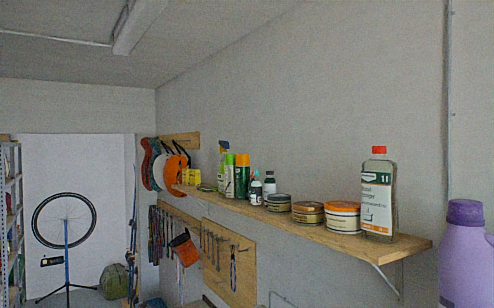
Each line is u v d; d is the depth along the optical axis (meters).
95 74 2.332
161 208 2.750
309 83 1.149
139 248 2.943
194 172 1.814
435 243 0.776
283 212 1.089
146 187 2.805
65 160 4.106
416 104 0.808
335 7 1.034
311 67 1.138
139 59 1.940
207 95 1.934
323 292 1.113
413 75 0.814
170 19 1.327
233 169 1.416
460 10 0.716
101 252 4.342
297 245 1.229
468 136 0.708
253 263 1.485
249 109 1.513
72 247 3.896
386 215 0.752
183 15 1.288
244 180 1.351
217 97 1.813
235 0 1.160
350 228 0.838
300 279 1.219
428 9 0.777
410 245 0.744
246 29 1.456
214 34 1.516
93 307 3.708
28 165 3.901
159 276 3.003
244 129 1.558
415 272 0.821
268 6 1.215
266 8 1.233
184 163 2.055
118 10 1.231
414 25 0.808
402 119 0.842
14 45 1.639
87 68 2.148
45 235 4.001
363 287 0.964
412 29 0.813
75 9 1.216
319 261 1.126
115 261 4.438
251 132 1.502
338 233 0.850
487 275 0.544
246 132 1.542
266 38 1.377
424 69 0.789
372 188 0.780
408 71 0.825
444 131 0.751
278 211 1.088
